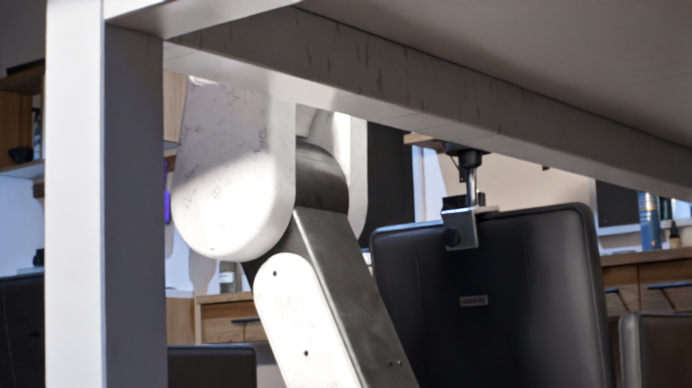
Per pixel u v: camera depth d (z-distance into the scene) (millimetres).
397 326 2347
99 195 561
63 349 566
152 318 576
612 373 2094
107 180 564
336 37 727
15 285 3101
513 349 2174
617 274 3113
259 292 1355
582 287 2094
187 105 1404
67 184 576
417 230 2313
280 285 1339
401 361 1355
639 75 891
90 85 573
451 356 2273
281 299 1336
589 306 2093
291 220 1354
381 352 1331
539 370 2145
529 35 776
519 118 906
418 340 2319
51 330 572
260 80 697
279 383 4172
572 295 2103
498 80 887
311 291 1313
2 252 5279
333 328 1297
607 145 1034
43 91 4871
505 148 936
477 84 860
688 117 1049
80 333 559
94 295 556
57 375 567
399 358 1355
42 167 4919
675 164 1162
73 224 570
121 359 557
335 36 726
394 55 777
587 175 1081
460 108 837
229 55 646
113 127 571
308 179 1381
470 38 779
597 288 2091
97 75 570
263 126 1333
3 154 5073
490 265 2211
